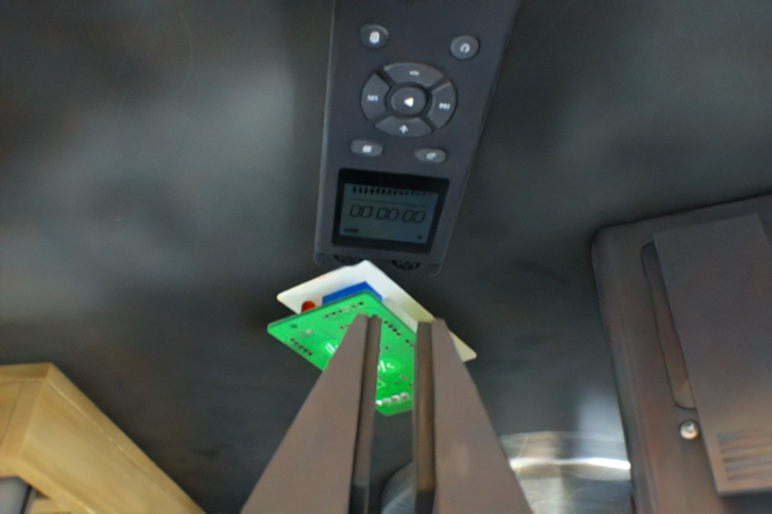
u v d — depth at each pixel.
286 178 0.210
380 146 0.182
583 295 0.251
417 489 0.080
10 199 0.220
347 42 0.159
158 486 0.372
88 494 0.311
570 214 0.219
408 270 0.223
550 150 0.199
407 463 0.364
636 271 0.209
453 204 0.198
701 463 0.174
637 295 0.204
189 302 0.259
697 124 0.191
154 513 0.365
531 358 0.283
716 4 0.164
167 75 0.183
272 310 0.262
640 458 0.181
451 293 0.251
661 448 0.179
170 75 0.183
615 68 0.178
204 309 0.263
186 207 0.220
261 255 0.238
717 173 0.204
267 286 0.251
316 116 0.192
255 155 0.203
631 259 0.211
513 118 0.191
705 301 0.189
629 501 0.183
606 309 0.209
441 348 0.101
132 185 0.214
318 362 0.259
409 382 0.268
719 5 0.164
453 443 0.083
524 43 0.173
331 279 0.245
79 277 0.249
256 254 0.237
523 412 0.319
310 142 0.199
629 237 0.216
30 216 0.225
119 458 0.337
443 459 0.081
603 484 0.331
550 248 0.231
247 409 0.322
